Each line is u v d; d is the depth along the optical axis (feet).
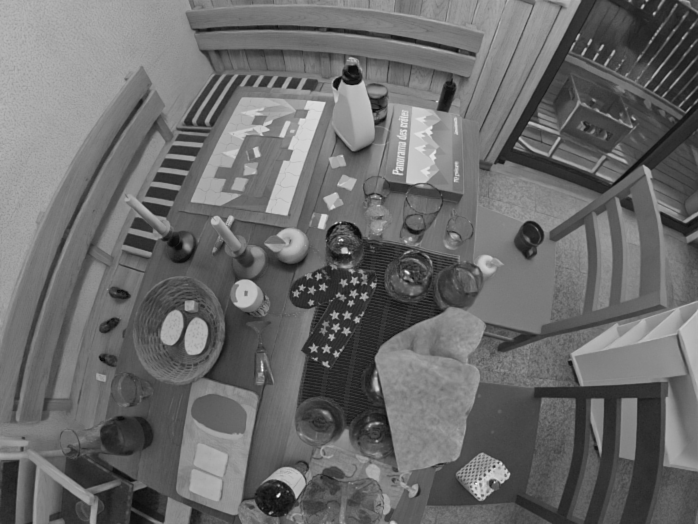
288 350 2.252
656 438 1.402
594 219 2.800
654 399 1.521
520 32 3.002
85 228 2.832
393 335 2.286
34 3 1.370
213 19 3.488
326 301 2.348
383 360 1.795
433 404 1.690
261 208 2.600
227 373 2.185
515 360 4.563
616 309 2.150
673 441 2.485
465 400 1.662
